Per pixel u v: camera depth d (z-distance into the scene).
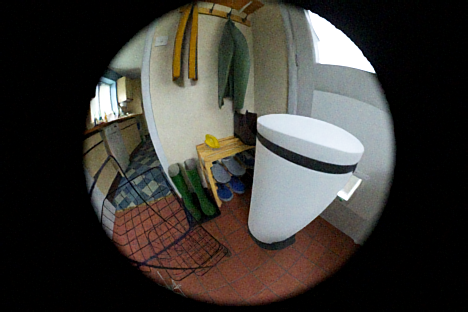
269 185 0.233
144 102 0.355
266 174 0.235
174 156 0.614
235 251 0.395
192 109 0.568
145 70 0.265
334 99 0.309
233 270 0.278
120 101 1.114
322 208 0.178
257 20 0.334
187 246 0.385
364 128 0.207
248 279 0.220
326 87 0.317
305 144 0.135
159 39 0.194
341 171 0.114
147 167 1.108
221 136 0.782
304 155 0.142
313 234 0.402
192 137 0.646
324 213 0.473
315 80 0.350
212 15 0.231
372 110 0.138
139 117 1.832
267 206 0.265
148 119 0.411
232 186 0.764
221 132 0.767
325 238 0.334
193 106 0.564
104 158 0.445
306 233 0.428
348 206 0.307
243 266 0.302
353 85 0.182
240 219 0.608
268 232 0.326
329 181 0.130
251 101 0.804
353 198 0.278
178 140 0.593
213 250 0.392
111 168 0.562
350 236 0.219
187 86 0.482
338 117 0.324
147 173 0.990
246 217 0.622
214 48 0.431
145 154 1.476
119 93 0.991
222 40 0.370
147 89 0.332
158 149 0.514
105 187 0.356
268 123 0.208
